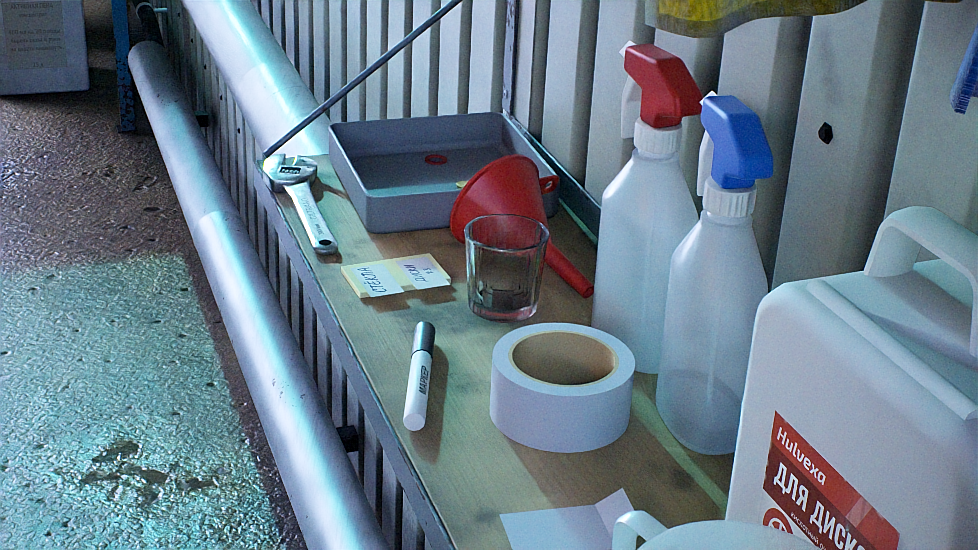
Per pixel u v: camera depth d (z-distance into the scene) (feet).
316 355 9.037
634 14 4.016
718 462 3.361
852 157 3.071
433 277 4.082
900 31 2.903
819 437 2.363
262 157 9.973
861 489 2.268
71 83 14.190
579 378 3.607
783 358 2.436
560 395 3.297
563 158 4.645
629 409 3.458
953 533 2.069
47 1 13.763
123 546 8.014
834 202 3.157
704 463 3.355
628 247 4.205
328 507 6.876
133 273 10.904
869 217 3.091
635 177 4.209
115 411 9.222
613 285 4.136
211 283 9.153
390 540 7.599
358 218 4.459
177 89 11.840
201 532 8.154
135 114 13.803
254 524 8.245
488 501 3.185
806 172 3.253
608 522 3.124
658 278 4.034
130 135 13.330
